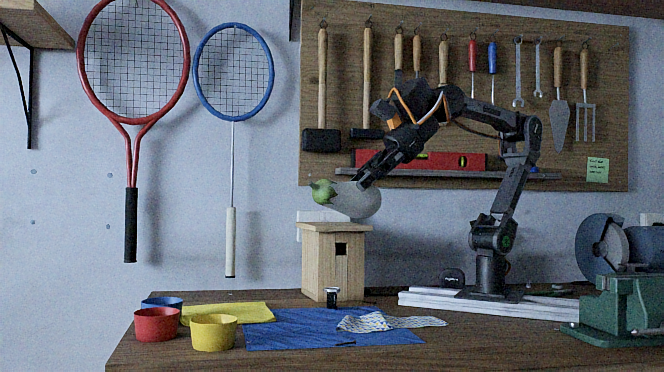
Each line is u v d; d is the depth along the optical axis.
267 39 1.499
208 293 1.396
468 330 1.060
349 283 1.332
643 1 1.599
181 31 1.406
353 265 1.336
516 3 1.637
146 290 1.425
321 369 0.890
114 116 1.370
